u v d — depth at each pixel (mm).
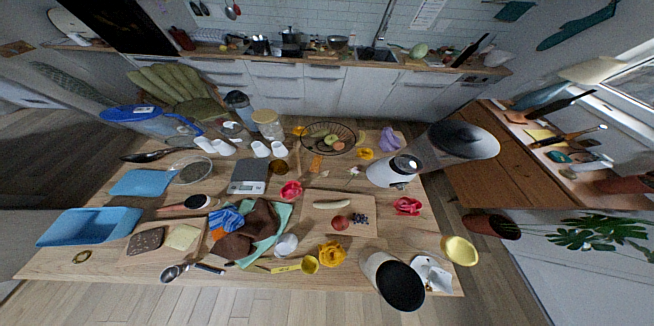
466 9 1208
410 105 1739
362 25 1342
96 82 1546
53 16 1222
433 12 1233
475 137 271
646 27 766
